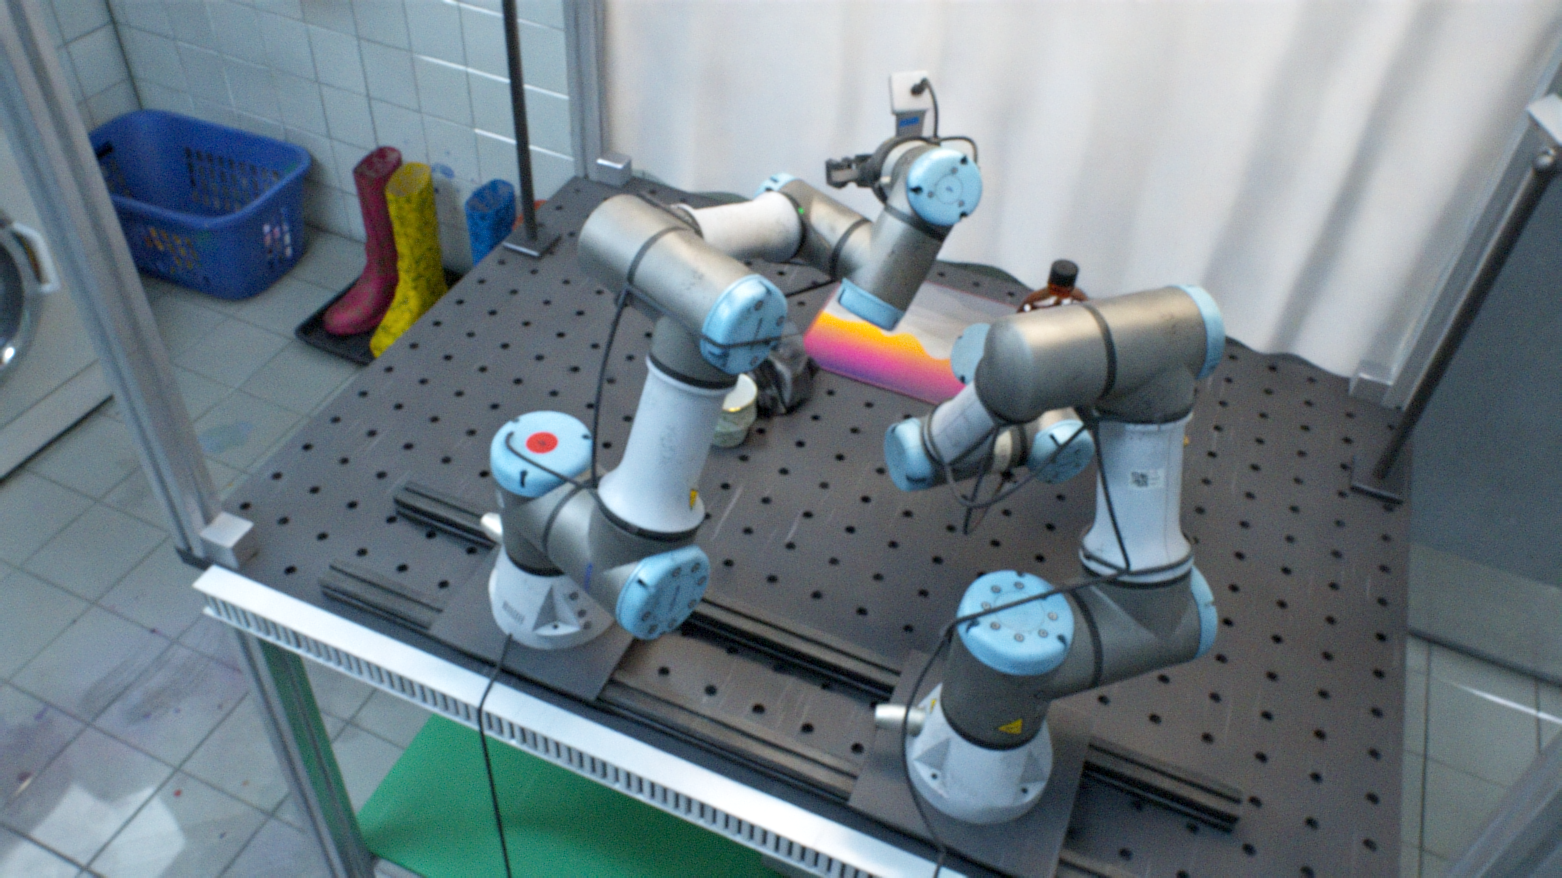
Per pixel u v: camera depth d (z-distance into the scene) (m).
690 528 0.984
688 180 1.808
